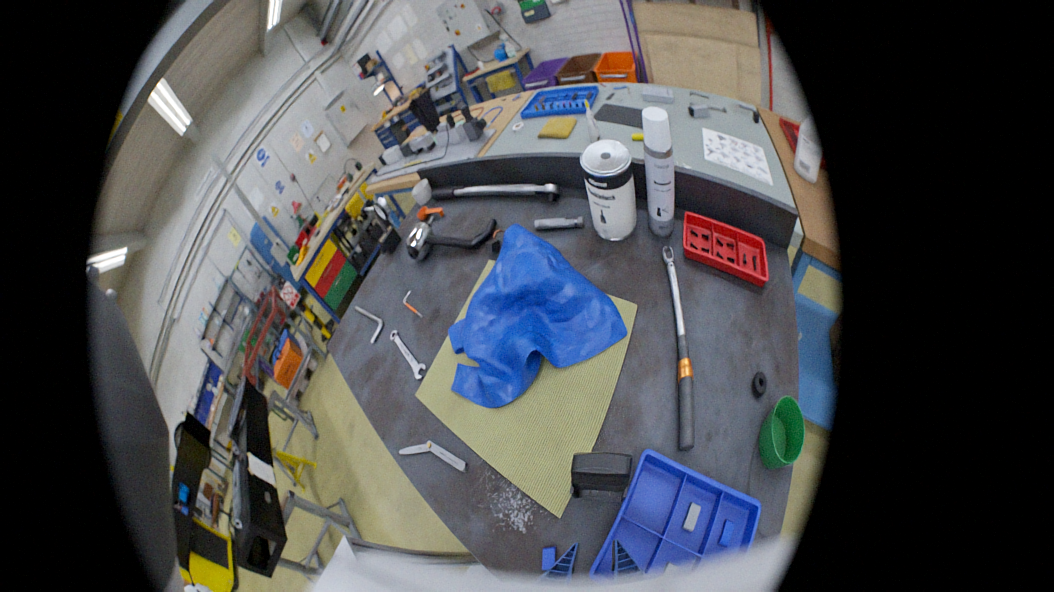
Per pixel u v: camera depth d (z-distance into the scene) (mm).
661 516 220
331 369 2637
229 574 1680
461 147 1156
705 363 269
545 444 373
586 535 273
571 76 1783
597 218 478
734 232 281
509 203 721
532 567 287
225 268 3343
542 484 344
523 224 647
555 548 284
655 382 316
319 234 2508
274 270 3857
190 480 1255
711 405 237
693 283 332
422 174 1027
